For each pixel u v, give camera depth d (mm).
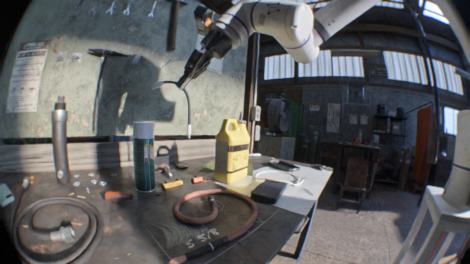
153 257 162
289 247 1180
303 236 832
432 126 1136
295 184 505
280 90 4934
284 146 2588
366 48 3154
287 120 3021
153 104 636
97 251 122
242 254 202
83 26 285
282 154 2559
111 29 397
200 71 382
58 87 276
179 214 277
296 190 476
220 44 341
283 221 301
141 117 598
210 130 923
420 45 1750
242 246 221
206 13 304
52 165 269
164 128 695
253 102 1193
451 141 1143
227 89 993
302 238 835
